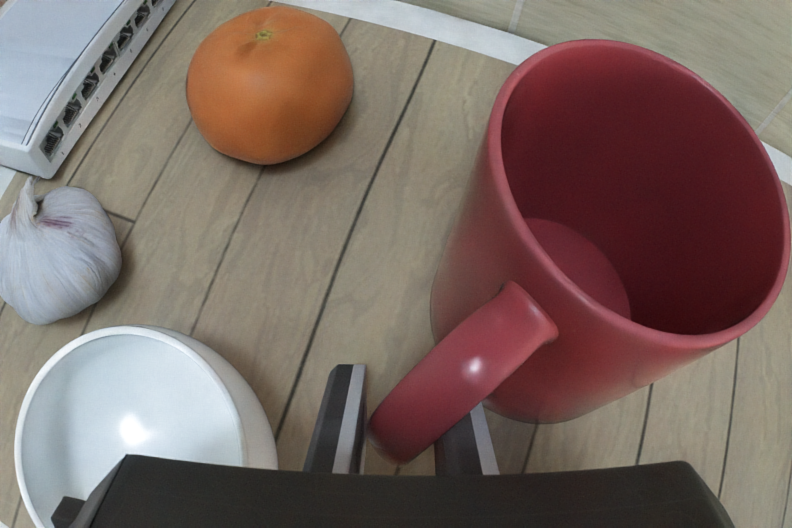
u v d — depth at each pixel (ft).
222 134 0.615
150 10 0.766
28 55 0.653
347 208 0.706
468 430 0.364
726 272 0.455
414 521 0.231
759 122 0.823
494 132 0.373
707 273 0.493
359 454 0.381
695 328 0.472
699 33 0.729
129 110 0.747
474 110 0.782
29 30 0.675
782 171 0.813
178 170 0.712
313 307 0.652
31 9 0.698
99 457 0.518
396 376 0.628
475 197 0.412
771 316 0.692
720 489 0.592
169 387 0.551
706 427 0.624
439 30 0.852
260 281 0.660
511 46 0.851
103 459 0.519
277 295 0.655
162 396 0.551
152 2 0.776
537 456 0.602
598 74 0.458
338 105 0.644
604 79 0.464
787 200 0.781
